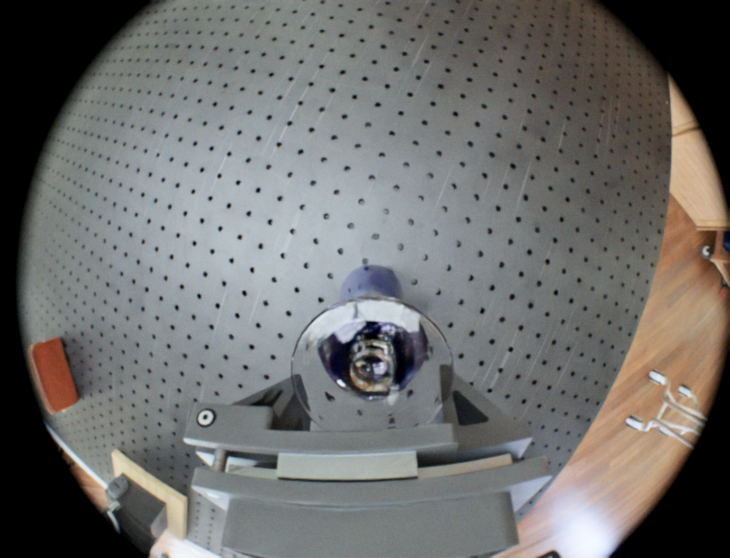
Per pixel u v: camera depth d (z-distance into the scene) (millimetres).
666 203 314
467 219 326
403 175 312
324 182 311
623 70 292
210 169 308
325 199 313
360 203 326
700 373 1338
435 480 73
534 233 318
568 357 333
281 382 133
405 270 321
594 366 336
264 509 70
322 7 287
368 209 315
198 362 329
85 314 322
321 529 66
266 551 59
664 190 312
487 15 288
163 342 327
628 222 317
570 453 350
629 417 1340
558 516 1411
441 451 85
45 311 321
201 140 304
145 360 329
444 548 59
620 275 324
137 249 315
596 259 322
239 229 315
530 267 322
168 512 341
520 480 68
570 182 313
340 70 298
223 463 84
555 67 296
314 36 292
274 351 328
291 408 116
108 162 301
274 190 311
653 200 314
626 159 309
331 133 306
